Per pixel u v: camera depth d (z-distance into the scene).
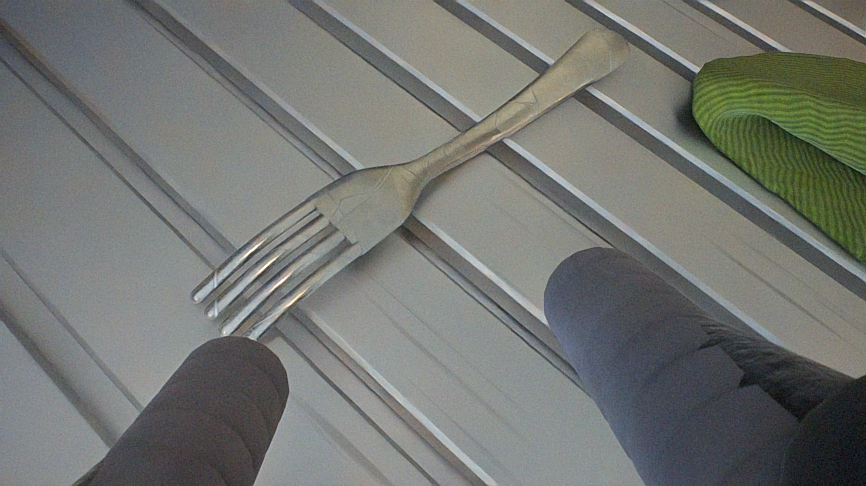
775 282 0.193
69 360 0.160
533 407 0.159
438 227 0.185
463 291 0.175
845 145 0.211
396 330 0.165
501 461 0.151
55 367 0.158
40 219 0.167
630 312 0.056
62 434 0.139
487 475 0.149
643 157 0.214
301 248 0.175
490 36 0.248
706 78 0.221
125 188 0.177
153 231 0.170
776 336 0.182
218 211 0.177
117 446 0.055
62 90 0.203
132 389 0.147
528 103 0.213
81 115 0.203
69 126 0.186
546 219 0.193
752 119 0.229
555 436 0.156
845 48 0.269
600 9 0.259
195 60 0.224
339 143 0.197
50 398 0.143
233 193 0.181
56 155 0.179
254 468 0.062
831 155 0.219
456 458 0.152
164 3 0.221
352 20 0.230
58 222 0.168
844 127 0.209
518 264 0.183
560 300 0.069
